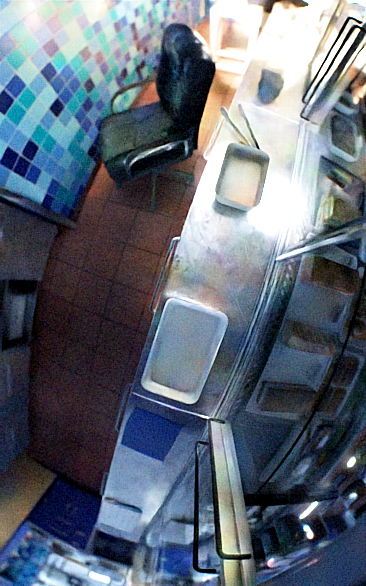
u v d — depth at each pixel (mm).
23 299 1347
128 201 1496
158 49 1150
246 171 531
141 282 1507
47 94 629
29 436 1459
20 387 1318
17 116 556
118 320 1522
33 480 1306
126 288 1513
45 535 734
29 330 1393
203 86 529
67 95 756
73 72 666
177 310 546
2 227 858
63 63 561
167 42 457
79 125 1009
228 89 1427
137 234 1500
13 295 1224
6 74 340
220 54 1304
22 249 1088
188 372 549
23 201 888
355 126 530
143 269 1504
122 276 1512
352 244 590
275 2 782
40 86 554
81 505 1297
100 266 1518
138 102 1468
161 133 972
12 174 728
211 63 434
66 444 1591
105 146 943
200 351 546
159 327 524
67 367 1556
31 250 1180
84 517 1157
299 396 540
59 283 1538
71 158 1117
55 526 880
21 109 551
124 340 1524
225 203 520
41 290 1548
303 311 605
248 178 531
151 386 544
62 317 1544
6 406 1131
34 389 1585
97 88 928
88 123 1076
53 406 1579
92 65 741
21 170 774
